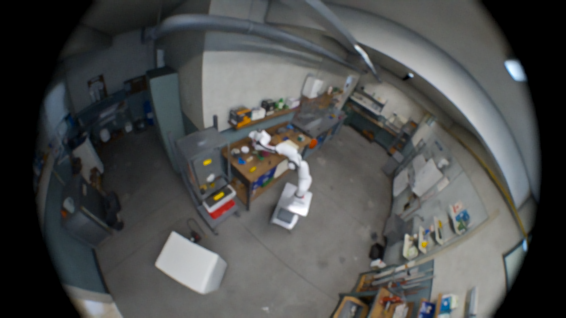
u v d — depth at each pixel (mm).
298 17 823
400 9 307
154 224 1562
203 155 1106
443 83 479
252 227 2108
